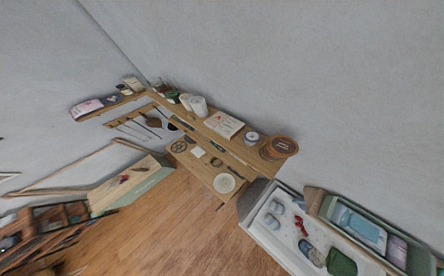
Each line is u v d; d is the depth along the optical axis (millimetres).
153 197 1580
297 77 203
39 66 589
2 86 556
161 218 1433
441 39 102
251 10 169
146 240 1309
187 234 1335
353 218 402
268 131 412
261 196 837
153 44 429
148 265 1190
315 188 541
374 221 419
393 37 115
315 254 595
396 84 139
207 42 265
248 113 399
